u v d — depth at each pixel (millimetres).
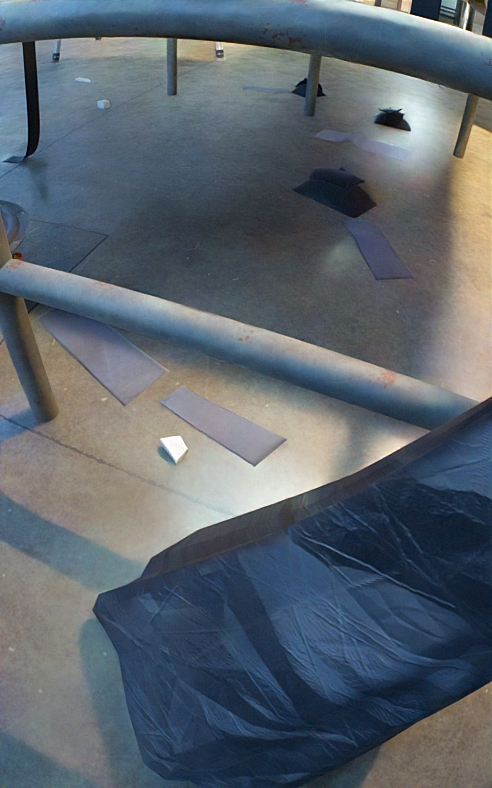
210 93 1813
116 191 1223
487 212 1290
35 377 680
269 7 236
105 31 281
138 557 630
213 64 2180
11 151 1431
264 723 323
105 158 1362
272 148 1437
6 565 605
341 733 302
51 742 463
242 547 380
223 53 2232
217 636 384
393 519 281
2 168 1344
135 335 884
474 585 230
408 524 273
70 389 801
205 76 2004
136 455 729
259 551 361
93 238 1078
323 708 295
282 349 464
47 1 272
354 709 292
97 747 466
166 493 692
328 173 1186
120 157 1366
